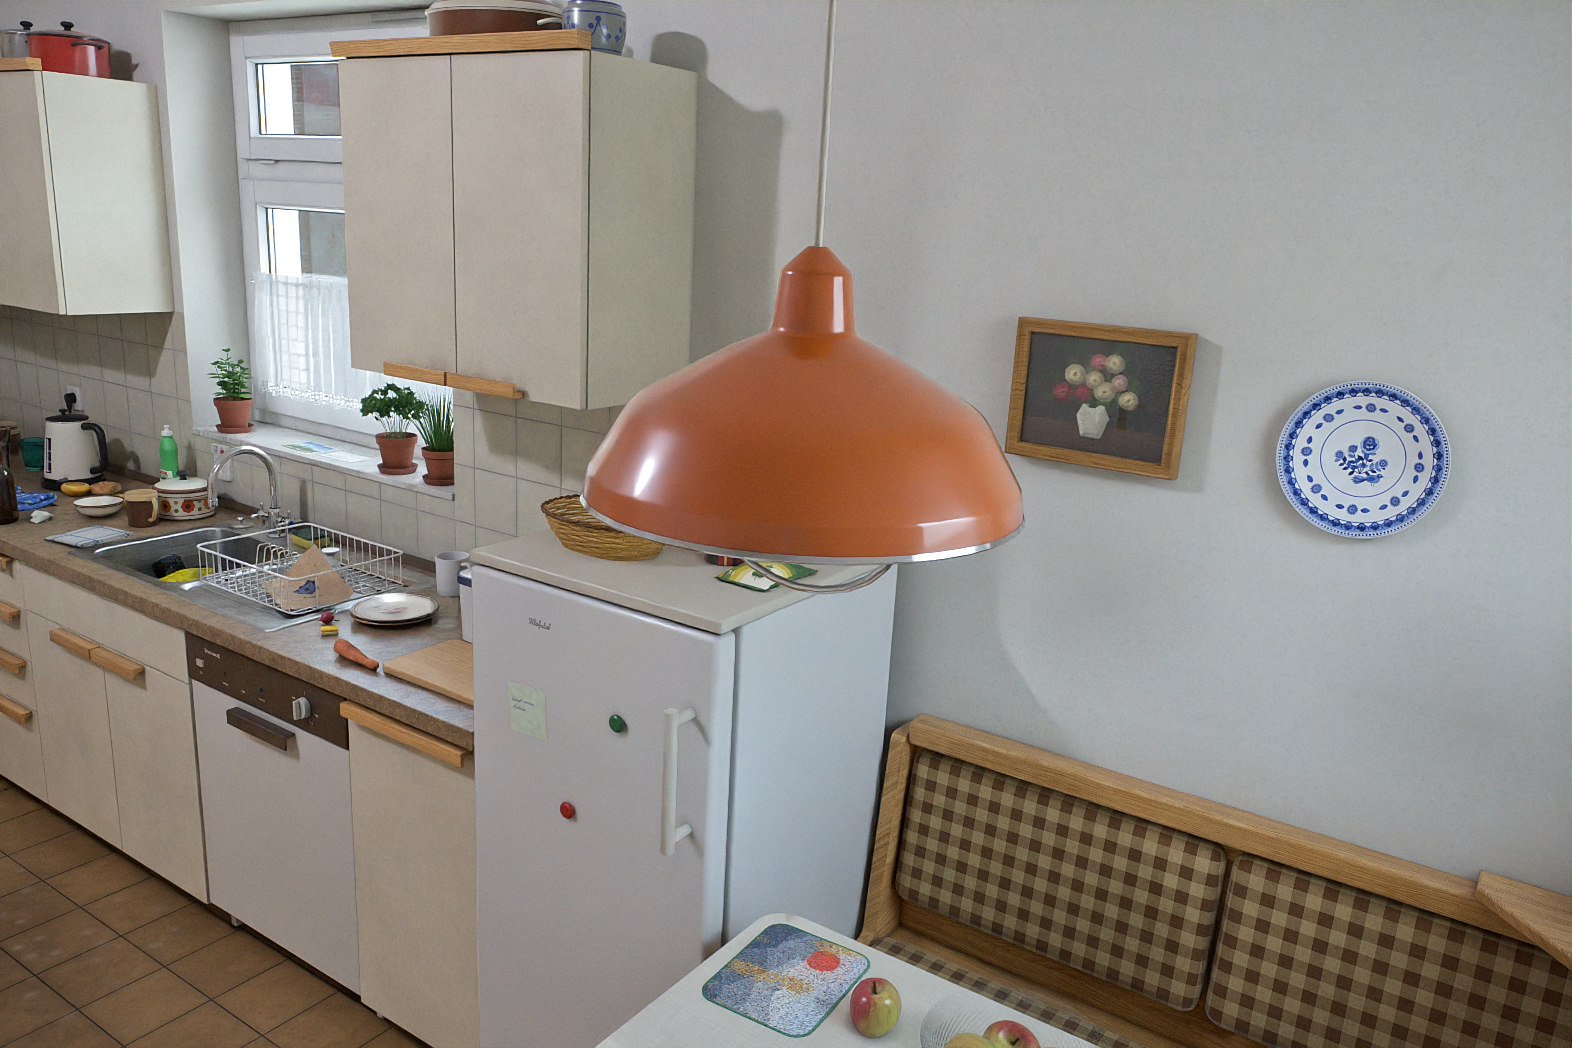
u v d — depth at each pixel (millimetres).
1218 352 1884
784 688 1949
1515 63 1597
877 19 2106
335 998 2748
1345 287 1764
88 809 3185
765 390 893
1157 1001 2060
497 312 2317
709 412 884
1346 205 1743
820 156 944
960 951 2354
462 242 2336
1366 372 1770
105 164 3319
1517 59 1595
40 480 3673
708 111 2346
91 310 3362
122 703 2958
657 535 868
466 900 2300
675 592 1876
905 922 2417
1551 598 1690
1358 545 1821
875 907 2327
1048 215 1998
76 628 3024
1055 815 2143
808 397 884
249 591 2855
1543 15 1570
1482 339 1678
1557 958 1610
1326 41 1718
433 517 3057
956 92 2049
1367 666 1847
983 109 2027
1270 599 1911
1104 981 2184
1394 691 1831
